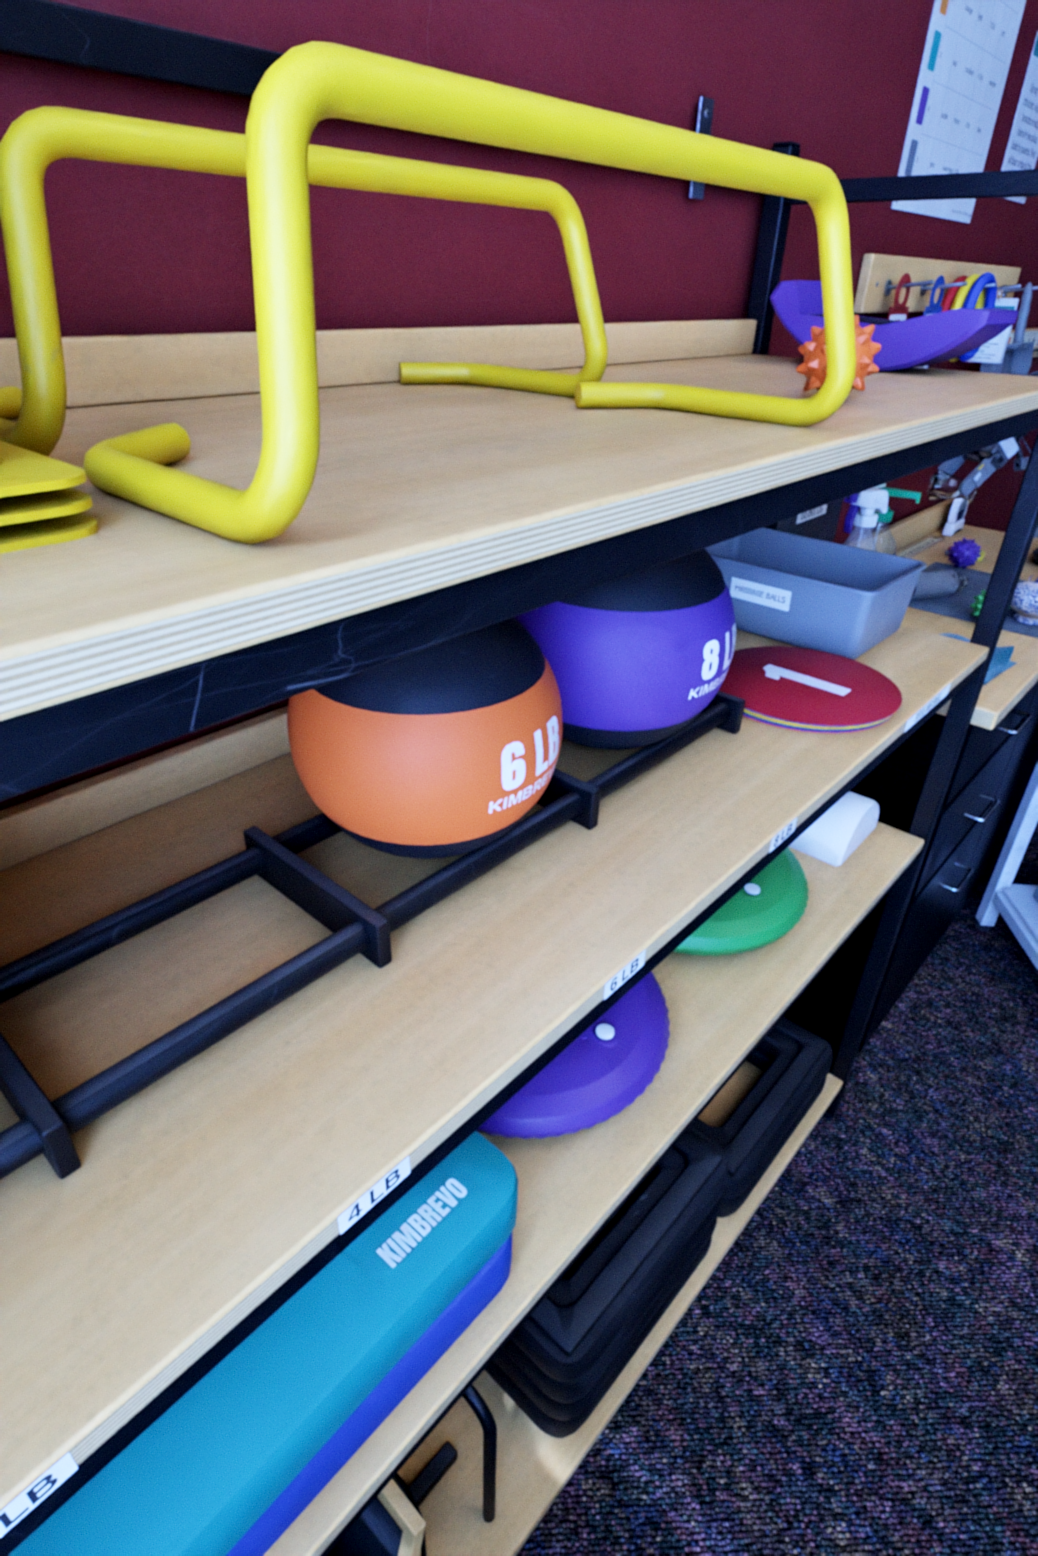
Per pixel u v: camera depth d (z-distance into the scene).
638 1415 1.244
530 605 0.382
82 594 0.258
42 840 0.697
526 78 0.814
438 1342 0.655
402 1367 0.624
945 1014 1.947
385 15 0.692
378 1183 0.459
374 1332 0.583
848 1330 1.352
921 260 1.579
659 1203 1.178
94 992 0.570
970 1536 1.132
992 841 2.095
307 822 0.695
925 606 1.700
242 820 0.753
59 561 0.286
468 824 0.597
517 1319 0.713
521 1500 1.059
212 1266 0.415
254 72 0.616
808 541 1.262
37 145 0.374
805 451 0.524
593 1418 1.137
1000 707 1.299
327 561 0.293
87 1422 0.358
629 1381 1.176
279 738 0.843
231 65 0.604
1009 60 1.587
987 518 2.686
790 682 1.008
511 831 0.690
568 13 0.823
